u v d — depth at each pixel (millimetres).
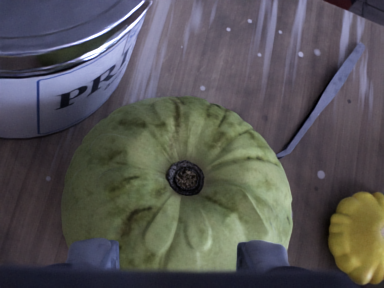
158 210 192
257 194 205
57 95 218
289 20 333
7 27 173
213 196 203
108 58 214
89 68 208
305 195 298
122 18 186
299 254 286
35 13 178
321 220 296
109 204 192
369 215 276
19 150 261
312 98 320
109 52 209
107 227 190
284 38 328
